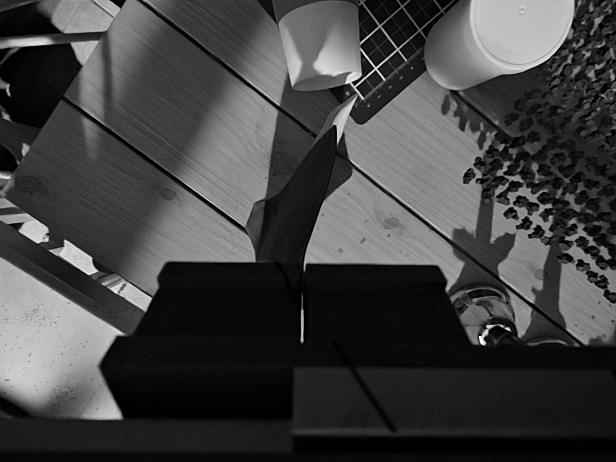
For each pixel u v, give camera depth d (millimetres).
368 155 323
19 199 318
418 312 57
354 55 261
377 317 56
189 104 312
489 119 325
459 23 247
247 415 51
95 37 784
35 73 1099
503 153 266
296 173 290
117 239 326
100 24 1083
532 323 350
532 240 339
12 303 301
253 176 322
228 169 321
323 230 331
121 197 321
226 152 319
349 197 328
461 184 329
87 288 333
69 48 1089
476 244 337
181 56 307
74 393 313
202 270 62
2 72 1052
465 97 320
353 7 256
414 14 306
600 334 354
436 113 320
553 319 351
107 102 310
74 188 319
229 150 319
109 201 321
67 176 317
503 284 363
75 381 311
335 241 333
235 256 331
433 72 305
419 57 311
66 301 302
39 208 320
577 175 274
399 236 334
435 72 302
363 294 60
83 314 304
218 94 312
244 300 58
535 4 230
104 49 304
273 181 324
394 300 59
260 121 316
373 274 62
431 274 62
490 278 342
